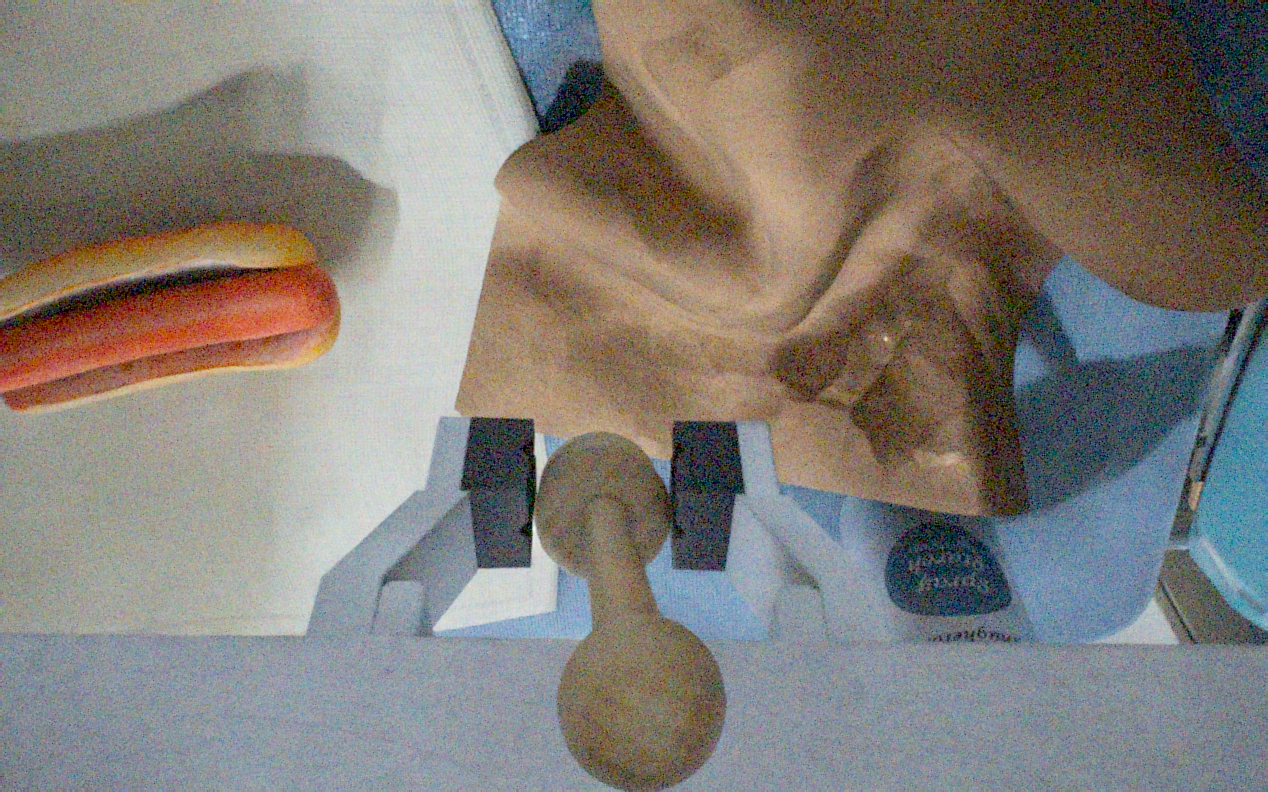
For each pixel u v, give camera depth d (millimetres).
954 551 335
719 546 158
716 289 280
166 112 316
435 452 154
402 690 114
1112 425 369
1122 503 388
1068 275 338
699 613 425
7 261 345
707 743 72
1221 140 245
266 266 304
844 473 331
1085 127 229
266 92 312
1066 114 229
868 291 335
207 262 310
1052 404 365
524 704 114
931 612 316
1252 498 364
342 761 108
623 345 348
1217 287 243
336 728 111
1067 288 340
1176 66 248
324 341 319
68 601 430
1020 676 118
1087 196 235
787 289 271
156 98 314
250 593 424
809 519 146
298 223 335
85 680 114
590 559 118
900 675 118
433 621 153
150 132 320
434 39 301
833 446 333
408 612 131
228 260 303
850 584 136
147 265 311
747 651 120
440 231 335
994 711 114
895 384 325
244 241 304
